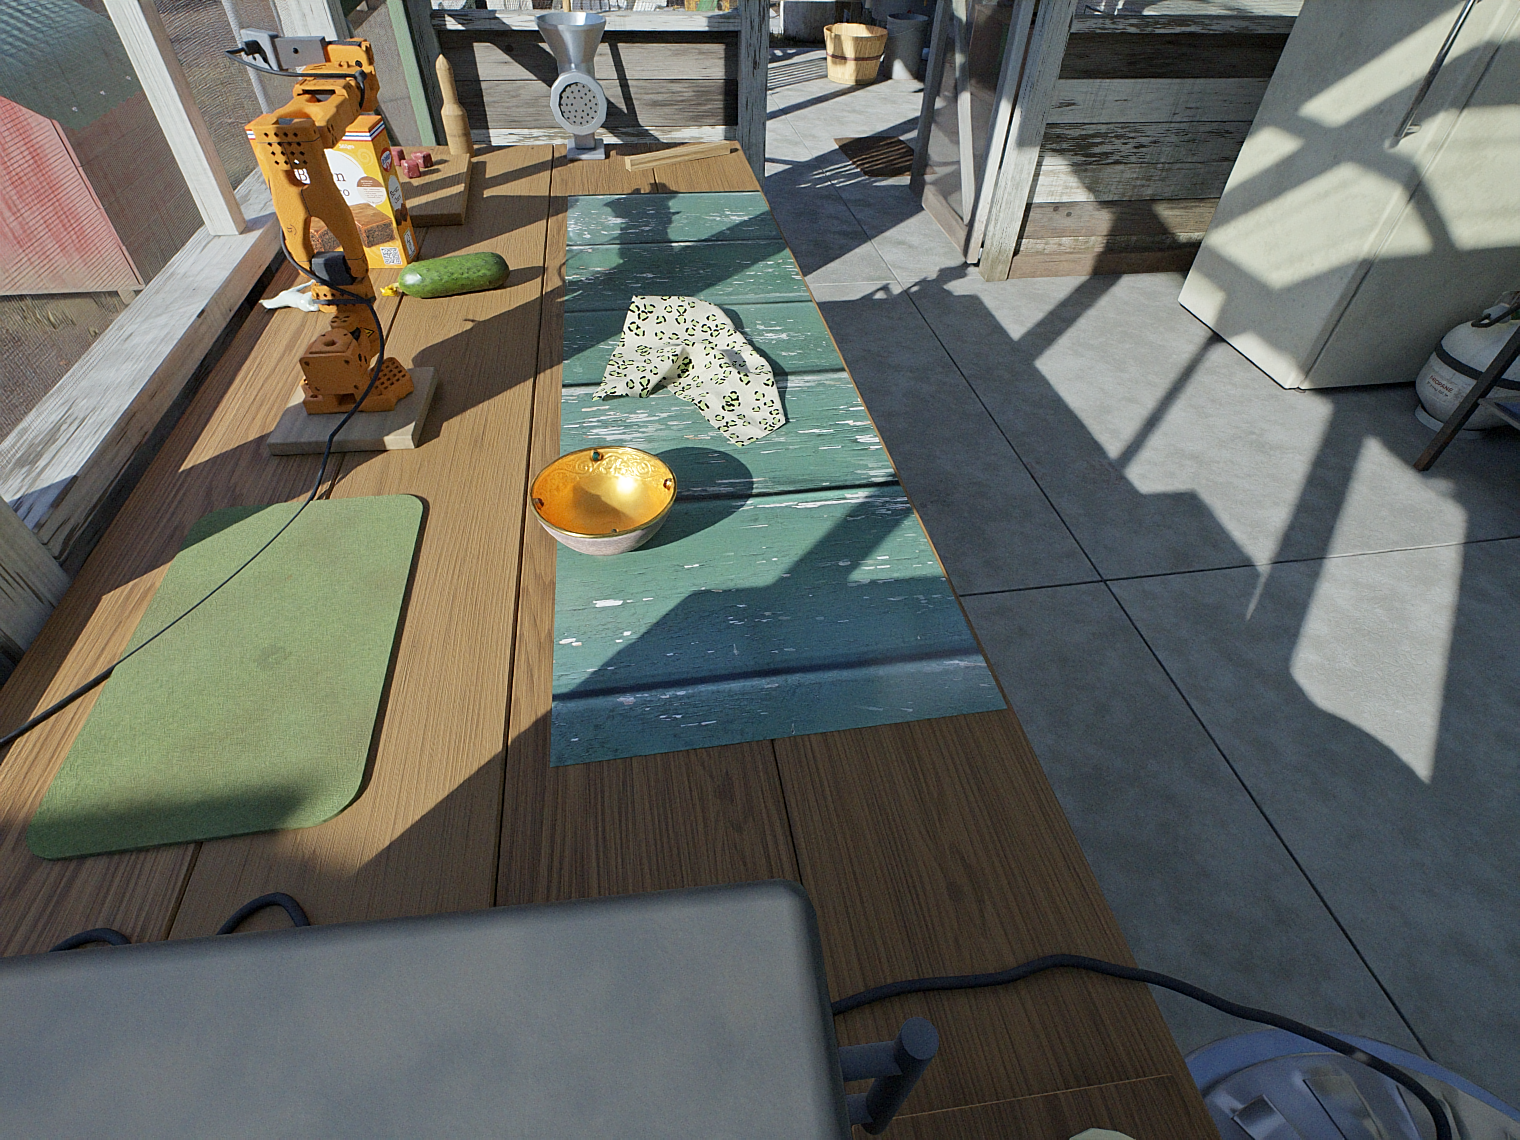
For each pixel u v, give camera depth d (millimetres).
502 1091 145
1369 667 1744
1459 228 2230
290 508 712
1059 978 444
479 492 744
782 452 806
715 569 677
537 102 2524
